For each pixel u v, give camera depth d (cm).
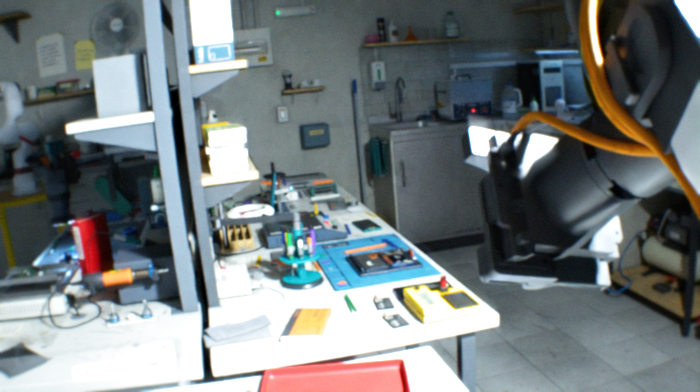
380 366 115.1
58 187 203.2
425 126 424.2
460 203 439.5
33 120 412.7
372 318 145.0
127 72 148.1
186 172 206.8
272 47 442.2
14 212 374.8
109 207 389.3
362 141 470.4
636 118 25.3
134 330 147.3
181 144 195.6
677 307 276.1
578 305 324.0
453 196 434.7
